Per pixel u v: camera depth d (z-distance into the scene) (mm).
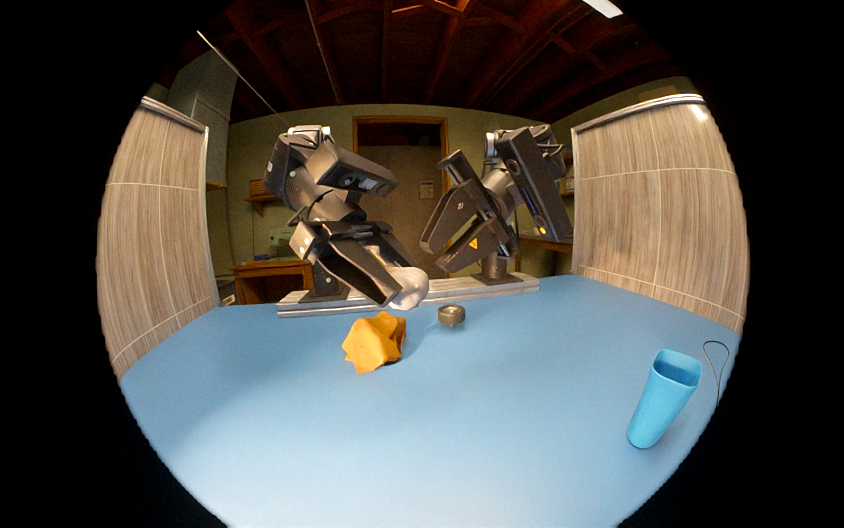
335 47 1102
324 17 659
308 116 1622
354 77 1532
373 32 1010
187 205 443
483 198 221
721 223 217
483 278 667
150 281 298
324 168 157
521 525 90
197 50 403
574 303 528
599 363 279
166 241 363
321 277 540
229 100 843
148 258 293
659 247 453
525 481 134
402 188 2987
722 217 210
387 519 109
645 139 423
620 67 798
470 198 216
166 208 354
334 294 553
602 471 114
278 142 207
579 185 741
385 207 2996
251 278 1587
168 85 465
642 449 111
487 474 150
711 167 208
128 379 122
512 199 225
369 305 557
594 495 91
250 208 1681
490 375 296
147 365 206
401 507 121
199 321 453
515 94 1600
